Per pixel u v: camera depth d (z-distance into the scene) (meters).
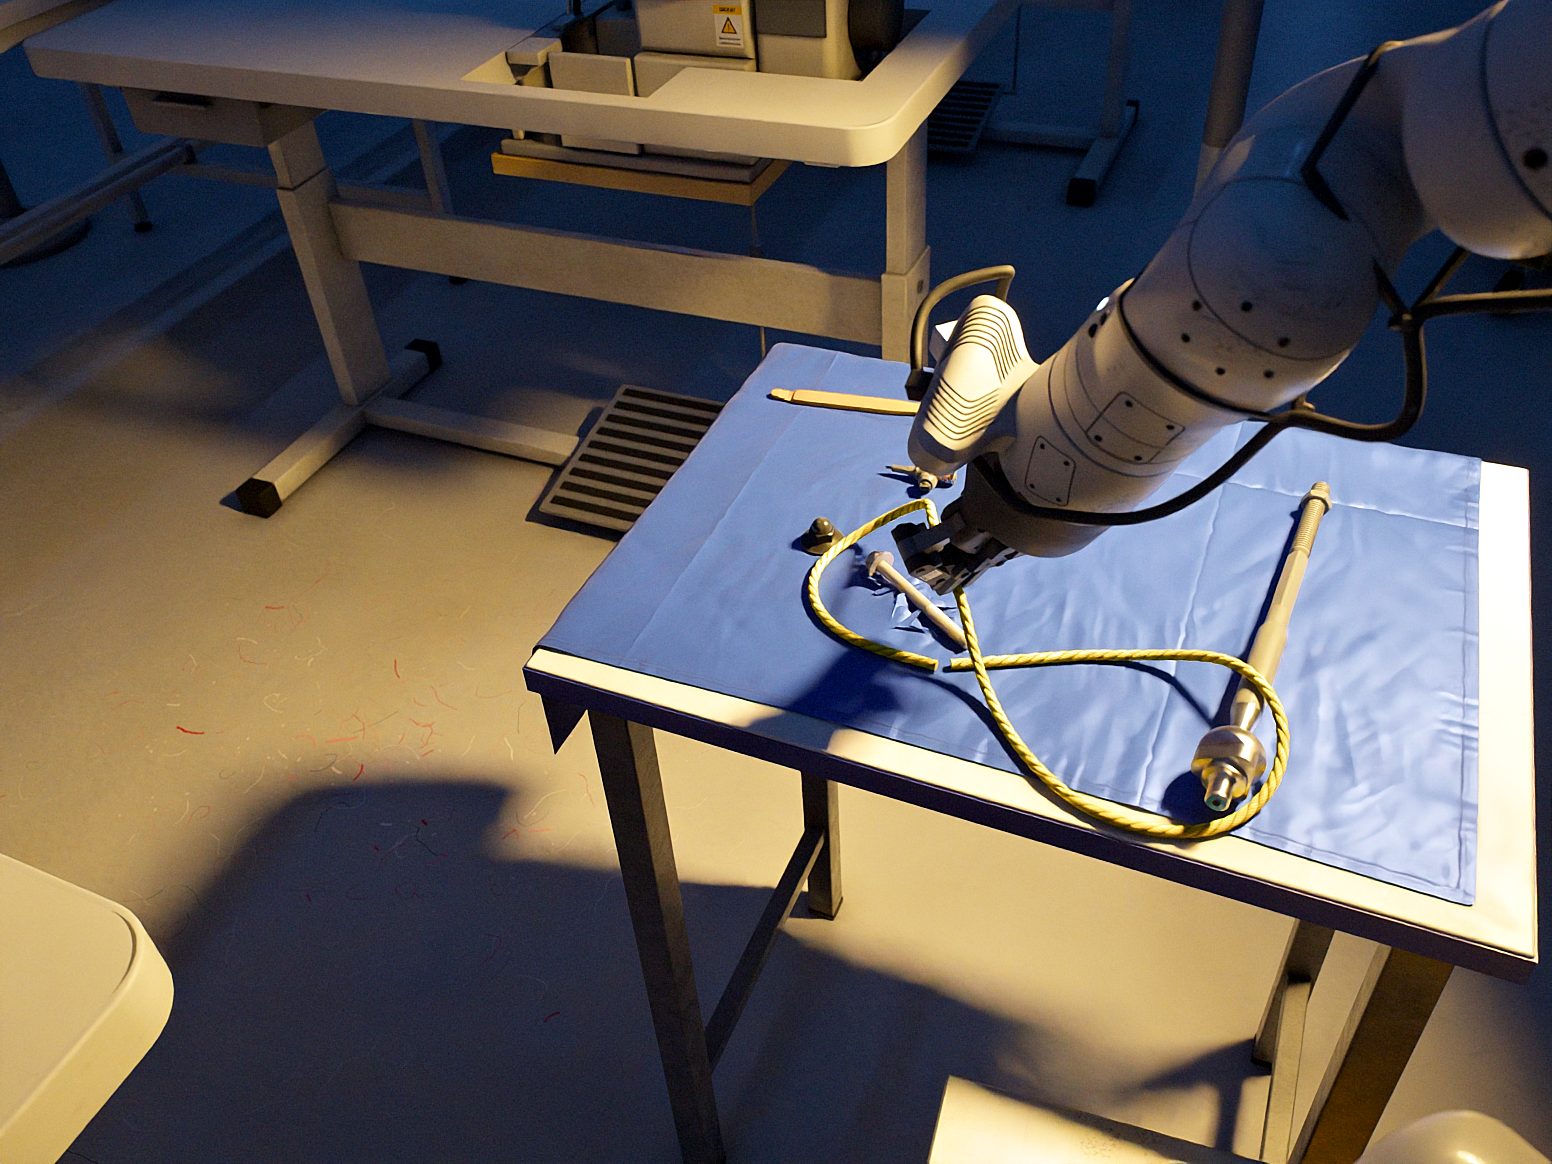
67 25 1.708
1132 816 0.665
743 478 0.914
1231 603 0.780
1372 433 0.433
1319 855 0.637
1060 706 0.725
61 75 1.655
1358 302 0.400
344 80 1.467
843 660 0.766
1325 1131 0.774
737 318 1.892
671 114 1.316
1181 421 0.484
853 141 1.251
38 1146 0.531
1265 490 0.862
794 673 0.761
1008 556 0.688
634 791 0.865
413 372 2.388
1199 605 0.780
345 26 1.614
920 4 1.516
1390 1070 0.715
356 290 2.208
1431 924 0.604
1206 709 0.716
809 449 0.936
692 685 0.761
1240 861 0.639
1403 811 0.653
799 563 0.838
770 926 1.261
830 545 0.844
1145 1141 0.665
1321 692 0.720
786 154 1.289
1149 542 0.829
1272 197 0.402
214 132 1.631
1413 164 0.362
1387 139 0.410
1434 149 0.354
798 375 1.014
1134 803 0.668
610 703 0.769
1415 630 0.751
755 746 0.735
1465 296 0.402
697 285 1.886
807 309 1.830
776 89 1.336
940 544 0.646
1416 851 0.634
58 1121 0.538
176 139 2.862
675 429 2.085
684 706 0.748
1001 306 0.587
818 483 0.903
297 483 2.165
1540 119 0.329
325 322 2.179
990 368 0.575
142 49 1.602
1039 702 0.729
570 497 2.020
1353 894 0.620
